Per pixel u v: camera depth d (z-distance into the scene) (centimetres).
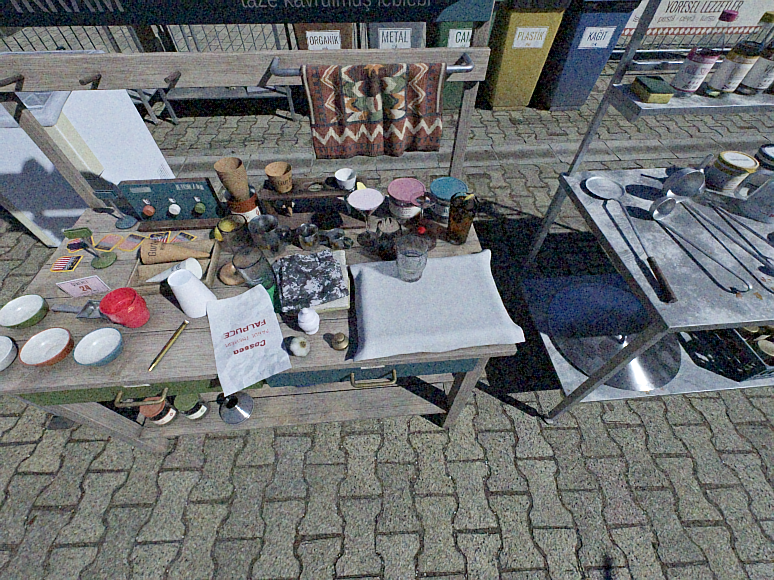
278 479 129.4
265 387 131.3
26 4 72.4
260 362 79.5
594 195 111.6
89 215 111.6
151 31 286.4
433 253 102.5
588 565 114.7
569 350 139.0
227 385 76.9
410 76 80.7
